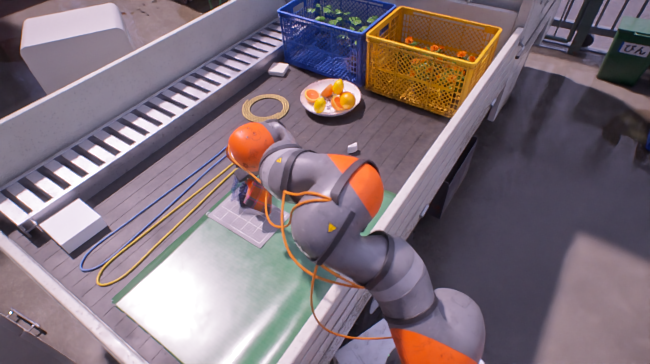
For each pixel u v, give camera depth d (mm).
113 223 1493
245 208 1509
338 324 1036
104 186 1620
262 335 1163
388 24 2030
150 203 1554
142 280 1316
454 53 2098
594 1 3069
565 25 3410
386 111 1898
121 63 1771
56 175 1580
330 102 1951
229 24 2208
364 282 796
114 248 1413
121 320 1226
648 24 2839
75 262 1380
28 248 1431
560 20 3304
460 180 2175
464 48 1947
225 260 1355
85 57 2198
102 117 1796
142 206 1545
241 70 2047
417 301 802
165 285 1300
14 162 1568
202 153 1746
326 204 734
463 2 1917
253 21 2355
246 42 2265
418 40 2063
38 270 1029
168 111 1841
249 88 2087
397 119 1852
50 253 1410
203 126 1879
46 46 2085
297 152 880
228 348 1148
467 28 1975
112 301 1271
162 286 1298
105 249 1412
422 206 1407
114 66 1750
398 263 788
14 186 1533
